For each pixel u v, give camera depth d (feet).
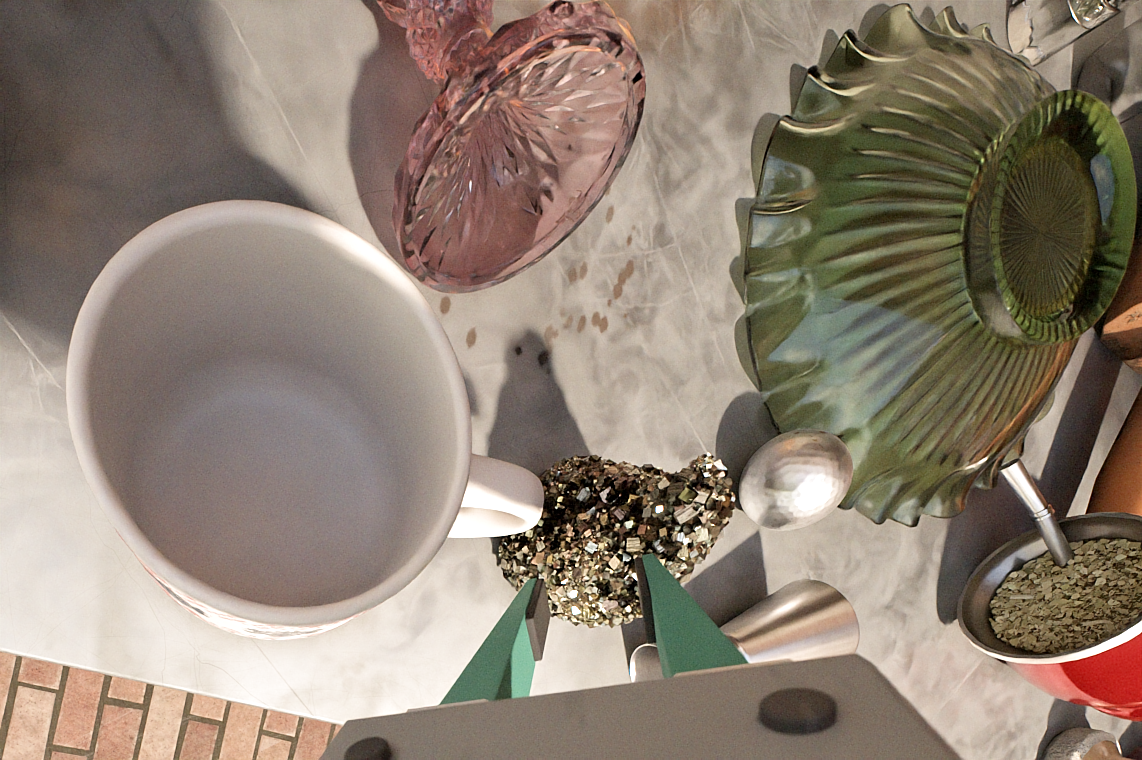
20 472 0.614
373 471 0.690
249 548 0.669
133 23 0.582
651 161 0.761
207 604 0.404
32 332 0.598
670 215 0.781
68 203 0.589
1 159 0.569
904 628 1.036
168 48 0.593
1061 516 1.111
